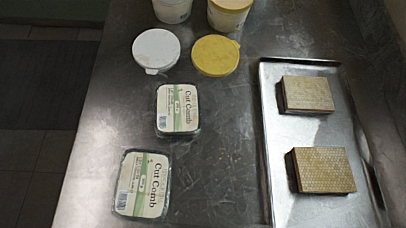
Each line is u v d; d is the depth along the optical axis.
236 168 0.532
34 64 1.634
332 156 0.515
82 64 1.641
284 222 0.481
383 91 0.629
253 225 0.482
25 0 1.539
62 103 1.505
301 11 0.757
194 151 0.547
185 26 0.719
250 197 0.505
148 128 0.570
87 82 1.577
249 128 0.575
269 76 0.638
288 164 0.533
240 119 0.585
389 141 0.567
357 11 0.739
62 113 1.474
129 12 0.741
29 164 1.339
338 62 0.642
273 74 0.641
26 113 1.470
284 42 0.698
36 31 1.773
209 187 0.513
